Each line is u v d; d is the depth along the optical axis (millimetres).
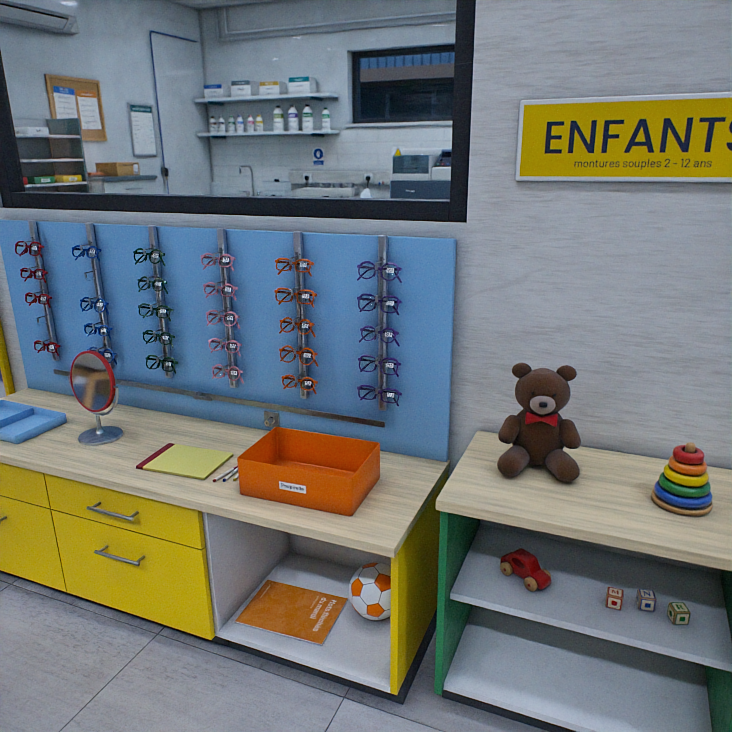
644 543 1184
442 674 1502
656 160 1319
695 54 1249
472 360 1624
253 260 1752
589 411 1546
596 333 1484
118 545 1725
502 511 1288
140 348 2014
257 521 1470
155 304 1886
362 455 1626
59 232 1999
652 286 1406
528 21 1344
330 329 1723
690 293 1381
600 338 1484
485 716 1554
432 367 1639
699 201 1322
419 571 1577
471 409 1666
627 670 1561
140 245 1889
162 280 1846
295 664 1696
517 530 1697
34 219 2067
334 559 1978
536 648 1633
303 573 1933
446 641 1499
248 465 1516
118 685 1656
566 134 1370
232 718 1556
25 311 2169
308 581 1897
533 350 1554
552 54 1345
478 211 1505
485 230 1512
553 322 1515
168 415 2033
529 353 1561
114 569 1764
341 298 1681
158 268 1869
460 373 1648
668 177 1320
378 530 1404
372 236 1595
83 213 1979
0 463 1821
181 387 1996
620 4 1272
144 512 1643
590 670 1562
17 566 1946
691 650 1290
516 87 1392
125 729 1529
